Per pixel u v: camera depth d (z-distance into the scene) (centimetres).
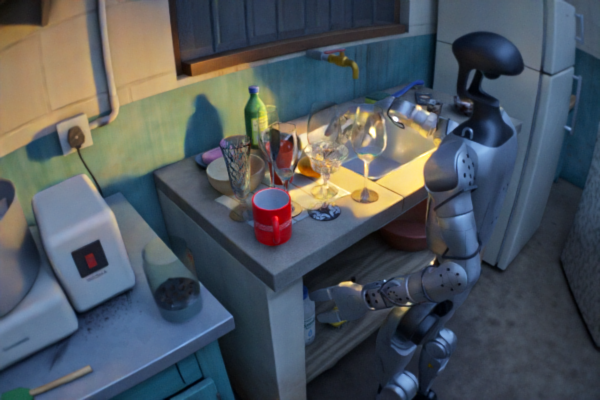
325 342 132.8
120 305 75.5
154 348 67.2
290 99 141.2
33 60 78.2
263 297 88.3
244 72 124.0
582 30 148.9
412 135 144.0
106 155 104.6
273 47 125.9
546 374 144.5
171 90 110.1
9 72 74.1
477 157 69.3
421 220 185.2
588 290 161.2
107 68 92.6
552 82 141.5
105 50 89.9
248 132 123.0
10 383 54.6
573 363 145.3
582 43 153.3
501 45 62.3
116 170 108.6
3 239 54.0
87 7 82.2
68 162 97.2
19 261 58.4
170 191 109.6
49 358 62.4
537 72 144.1
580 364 143.5
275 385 108.2
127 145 107.9
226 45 129.1
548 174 190.8
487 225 82.2
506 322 173.2
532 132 159.0
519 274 199.3
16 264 57.5
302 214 96.6
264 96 133.3
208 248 103.0
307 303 122.9
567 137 247.4
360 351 166.6
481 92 74.8
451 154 67.3
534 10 130.8
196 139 122.9
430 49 184.8
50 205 69.3
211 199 103.1
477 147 69.7
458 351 162.7
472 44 65.1
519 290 189.6
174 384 75.4
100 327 70.4
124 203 106.2
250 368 119.2
